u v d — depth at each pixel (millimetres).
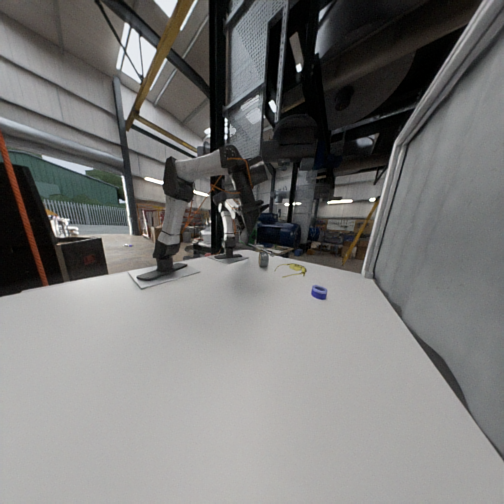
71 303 332
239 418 154
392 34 1439
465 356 208
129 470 118
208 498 108
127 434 137
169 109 7342
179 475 117
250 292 448
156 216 7880
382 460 132
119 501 105
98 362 202
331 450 136
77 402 158
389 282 518
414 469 128
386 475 124
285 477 119
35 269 1032
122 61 4905
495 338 172
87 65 5144
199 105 6888
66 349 219
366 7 1474
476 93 283
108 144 5906
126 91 6083
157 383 181
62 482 110
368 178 8380
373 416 163
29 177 881
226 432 143
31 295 352
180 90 6222
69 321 276
